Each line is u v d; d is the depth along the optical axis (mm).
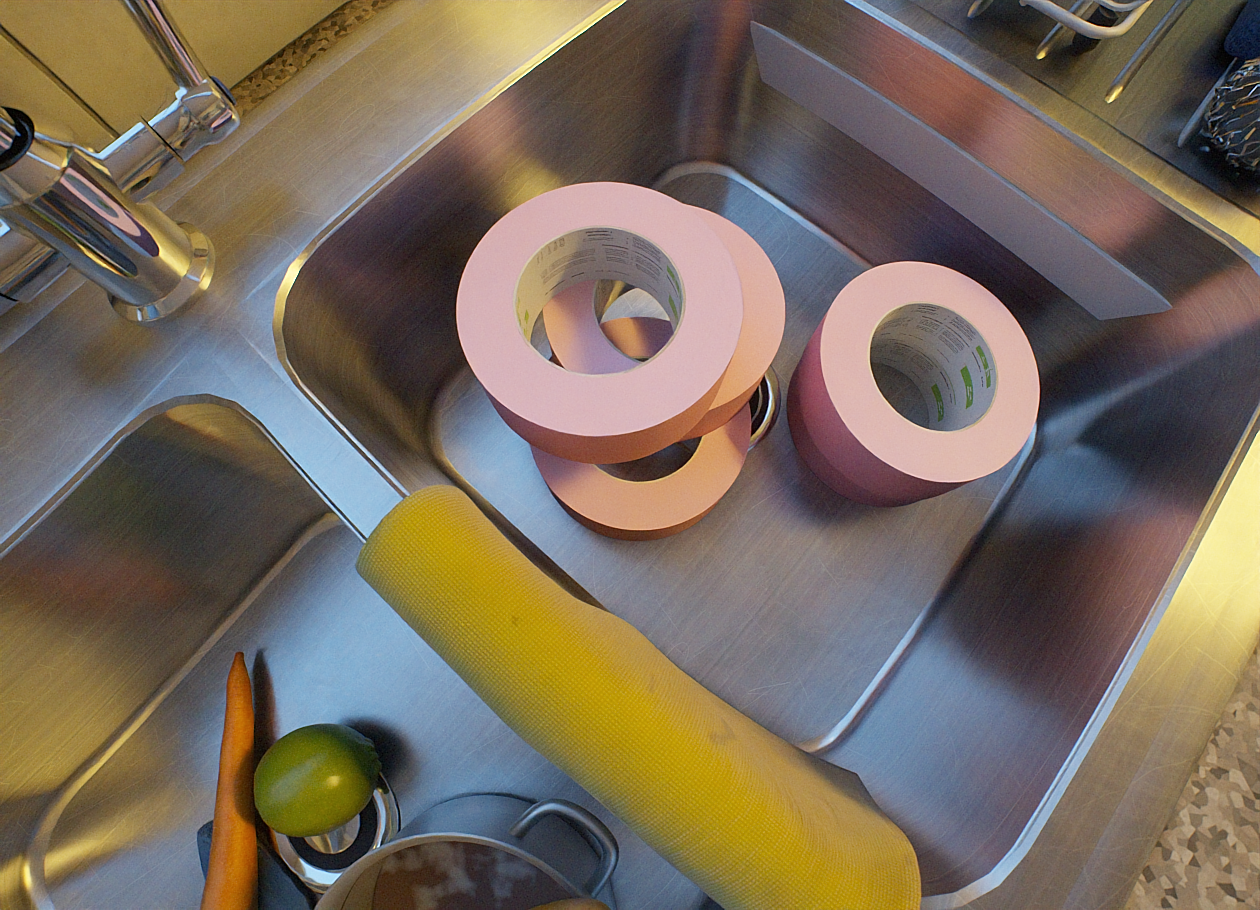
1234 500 227
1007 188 325
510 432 414
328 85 286
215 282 254
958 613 350
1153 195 274
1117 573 249
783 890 181
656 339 381
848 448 329
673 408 267
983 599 336
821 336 330
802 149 414
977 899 187
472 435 414
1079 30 280
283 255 257
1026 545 336
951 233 378
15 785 307
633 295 444
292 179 269
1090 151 281
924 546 393
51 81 229
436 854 335
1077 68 303
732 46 378
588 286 338
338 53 291
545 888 330
